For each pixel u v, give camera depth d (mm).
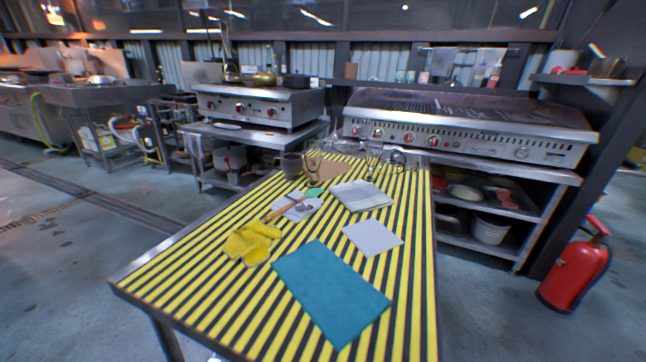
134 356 983
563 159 1156
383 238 650
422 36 1968
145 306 472
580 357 1051
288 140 1682
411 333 425
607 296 1350
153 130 2468
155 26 5973
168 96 2170
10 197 2017
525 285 1396
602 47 1253
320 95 2139
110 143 2507
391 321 443
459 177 1730
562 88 1524
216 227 673
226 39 2673
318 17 4438
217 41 2850
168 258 561
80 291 1242
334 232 674
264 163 2277
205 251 586
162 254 572
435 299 490
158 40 3179
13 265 1377
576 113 1221
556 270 1221
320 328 424
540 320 1200
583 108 1293
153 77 3360
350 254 597
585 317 1226
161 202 2041
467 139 1281
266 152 2803
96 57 3419
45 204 1945
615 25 1198
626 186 2747
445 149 1343
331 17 4353
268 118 1967
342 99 2442
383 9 4001
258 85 1958
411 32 1986
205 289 489
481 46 1934
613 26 1209
